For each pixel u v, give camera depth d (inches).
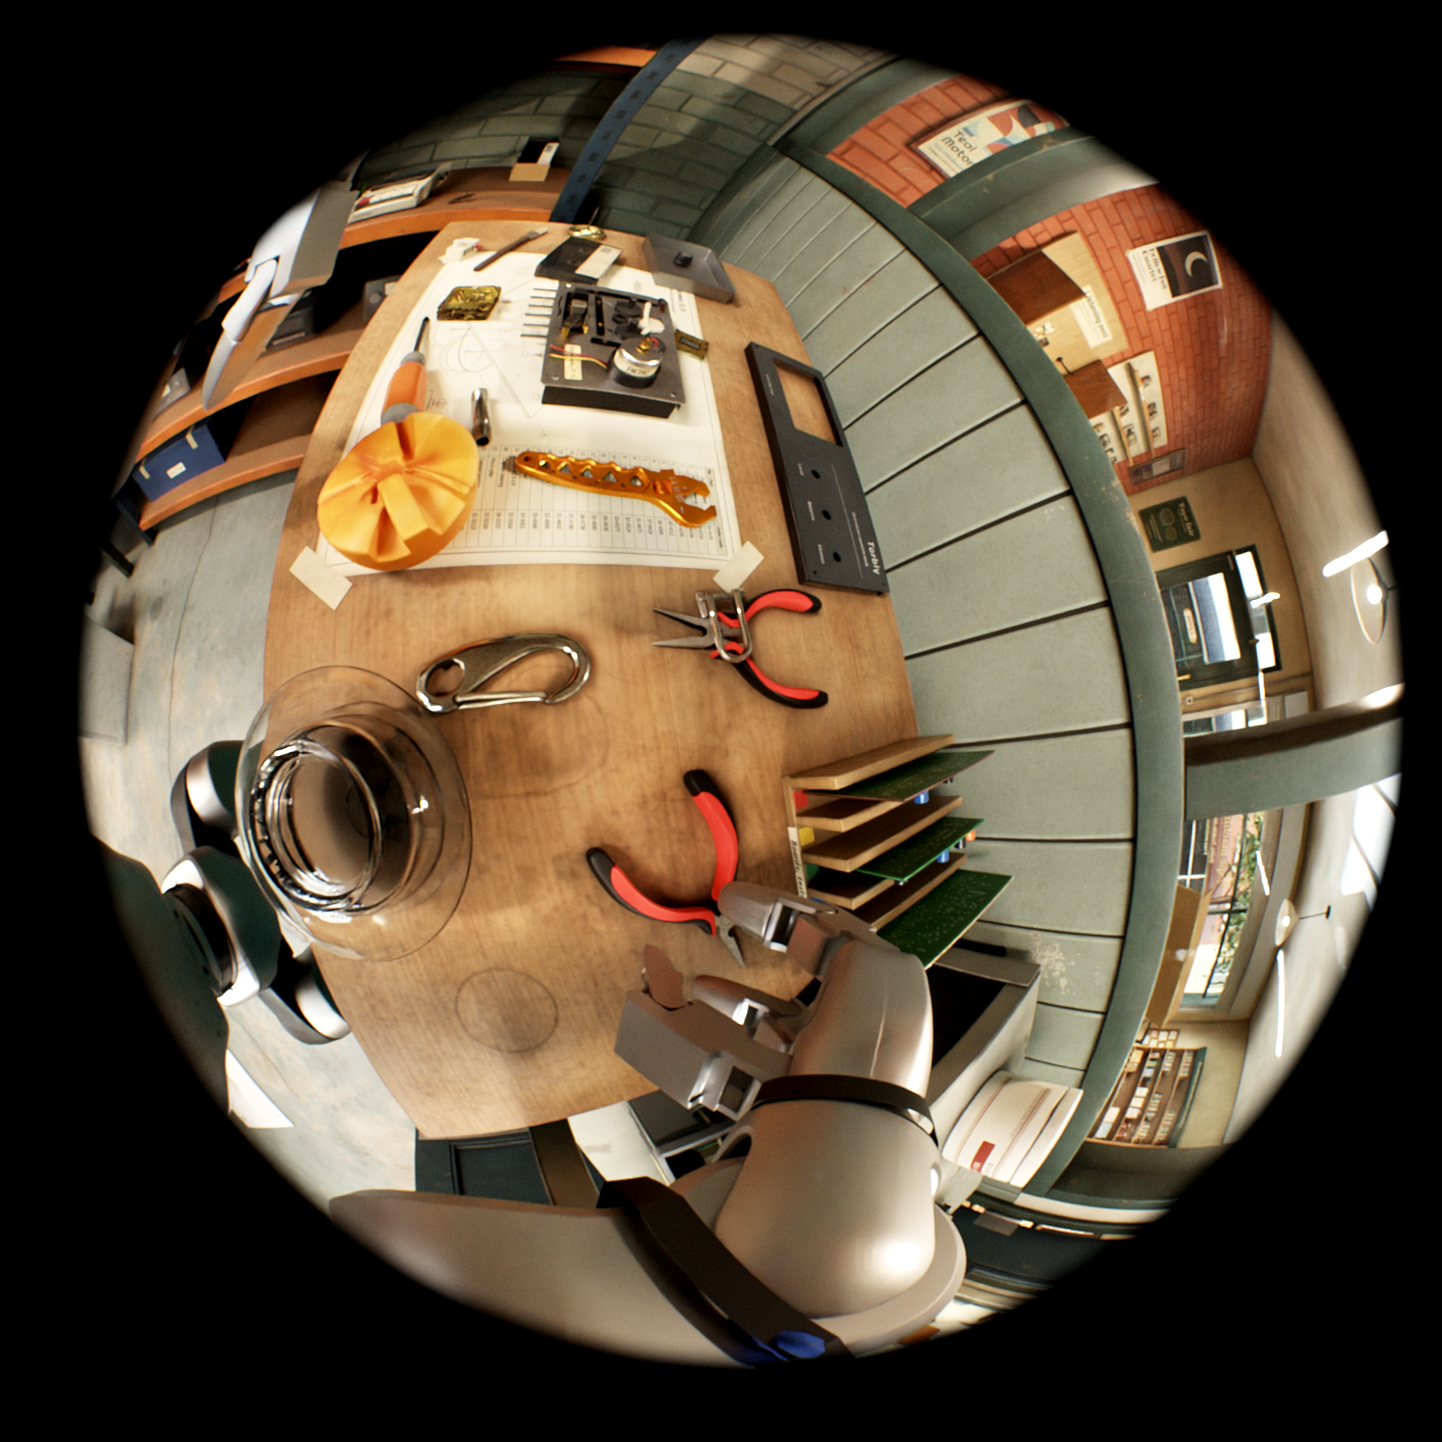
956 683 14.57
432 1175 9.91
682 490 10.61
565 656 8.74
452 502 6.21
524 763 7.94
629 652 9.57
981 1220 6.97
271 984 4.73
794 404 14.60
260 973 4.14
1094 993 8.89
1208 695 76.79
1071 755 10.82
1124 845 8.99
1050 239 17.04
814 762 12.05
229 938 3.53
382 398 6.24
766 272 18.37
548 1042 6.79
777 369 14.58
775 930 6.86
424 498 5.86
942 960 13.20
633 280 11.25
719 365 12.76
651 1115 10.99
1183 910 9.74
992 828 13.56
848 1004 3.63
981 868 13.95
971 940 14.18
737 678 11.06
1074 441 8.49
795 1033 5.61
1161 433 51.85
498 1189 11.90
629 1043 3.88
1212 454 50.12
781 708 11.69
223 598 17.48
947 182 6.09
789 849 11.14
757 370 13.14
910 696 15.08
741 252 19.81
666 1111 11.29
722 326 13.38
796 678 12.14
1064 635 10.69
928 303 11.07
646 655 9.79
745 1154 2.32
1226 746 6.47
